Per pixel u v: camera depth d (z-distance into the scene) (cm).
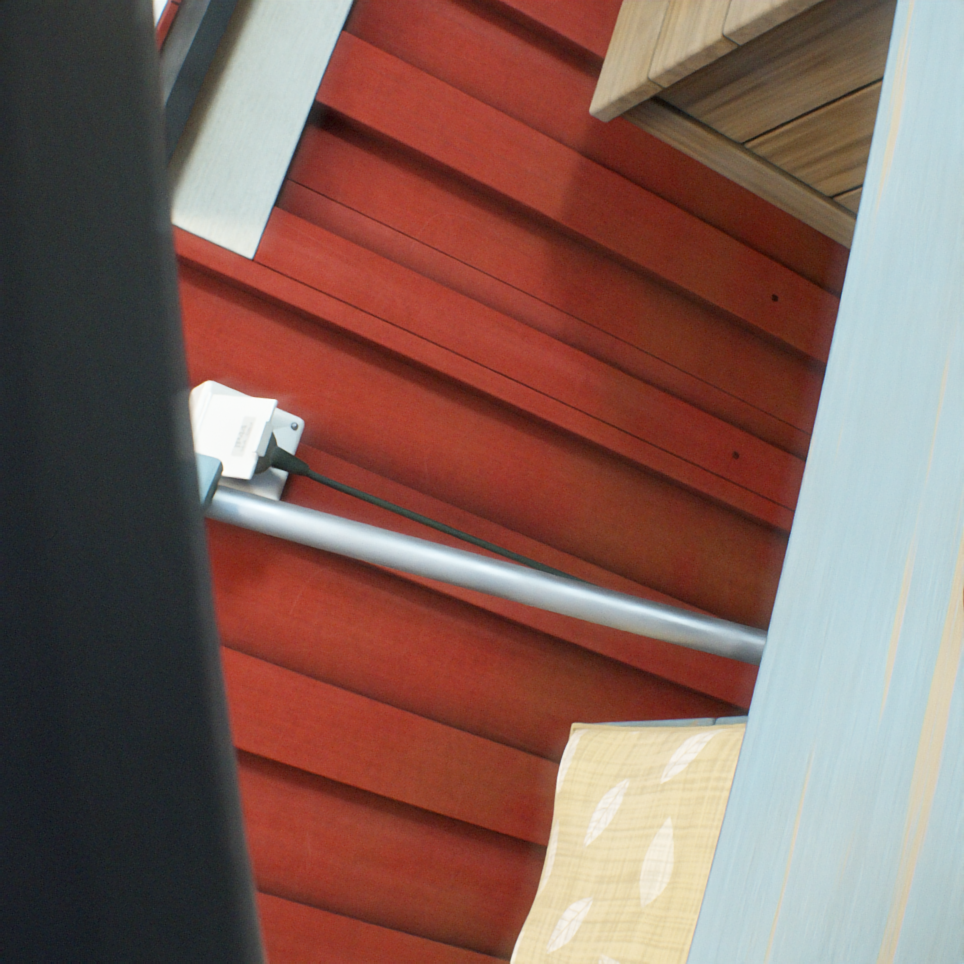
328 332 120.8
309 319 119.6
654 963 62.9
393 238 124.2
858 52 101.3
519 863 124.2
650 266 133.1
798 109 111.2
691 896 62.6
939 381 25.9
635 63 113.3
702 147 120.3
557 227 130.4
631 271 134.8
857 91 106.5
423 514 120.8
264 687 113.3
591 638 126.8
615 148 135.3
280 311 119.1
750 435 136.5
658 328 135.5
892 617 24.7
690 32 106.3
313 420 119.5
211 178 115.0
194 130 114.7
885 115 30.5
